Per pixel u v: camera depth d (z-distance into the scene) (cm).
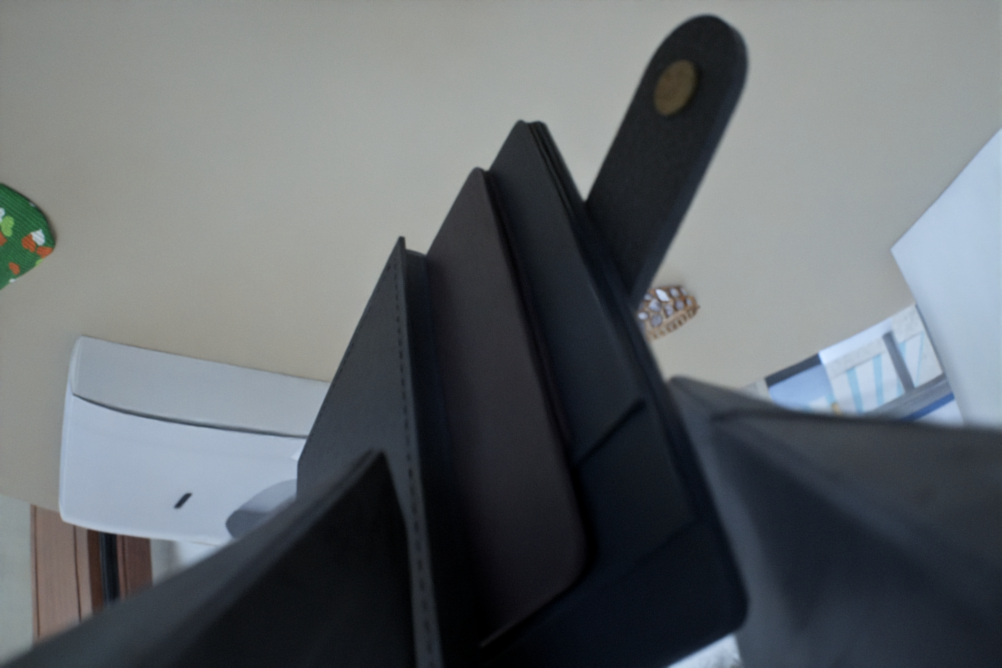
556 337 8.0
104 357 31.6
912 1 19.5
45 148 19.6
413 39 20.3
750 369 53.2
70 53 16.4
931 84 24.2
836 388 306.2
